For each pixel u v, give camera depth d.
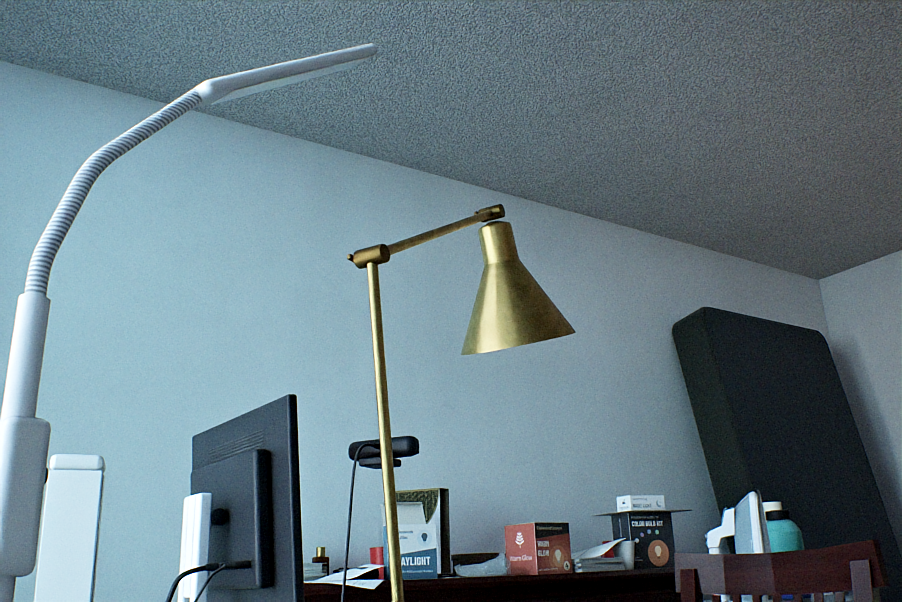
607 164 3.135
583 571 2.368
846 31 2.373
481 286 1.034
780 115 2.823
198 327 2.453
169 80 2.499
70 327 2.245
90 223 2.364
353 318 2.765
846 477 3.545
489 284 1.021
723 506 3.246
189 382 2.386
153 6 2.169
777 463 3.311
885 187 3.401
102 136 2.465
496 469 2.901
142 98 2.578
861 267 4.296
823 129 2.923
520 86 2.609
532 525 2.333
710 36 2.385
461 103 2.692
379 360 0.732
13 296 2.185
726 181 3.306
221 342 2.479
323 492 2.513
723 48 2.443
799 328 3.906
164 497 2.246
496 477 2.890
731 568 1.635
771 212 3.614
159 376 2.342
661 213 3.588
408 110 2.721
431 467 2.755
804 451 3.456
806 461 3.431
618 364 3.410
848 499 3.476
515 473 2.942
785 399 3.557
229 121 2.730
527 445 3.011
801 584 1.516
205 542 0.985
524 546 2.343
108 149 0.646
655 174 3.228
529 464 2.989
